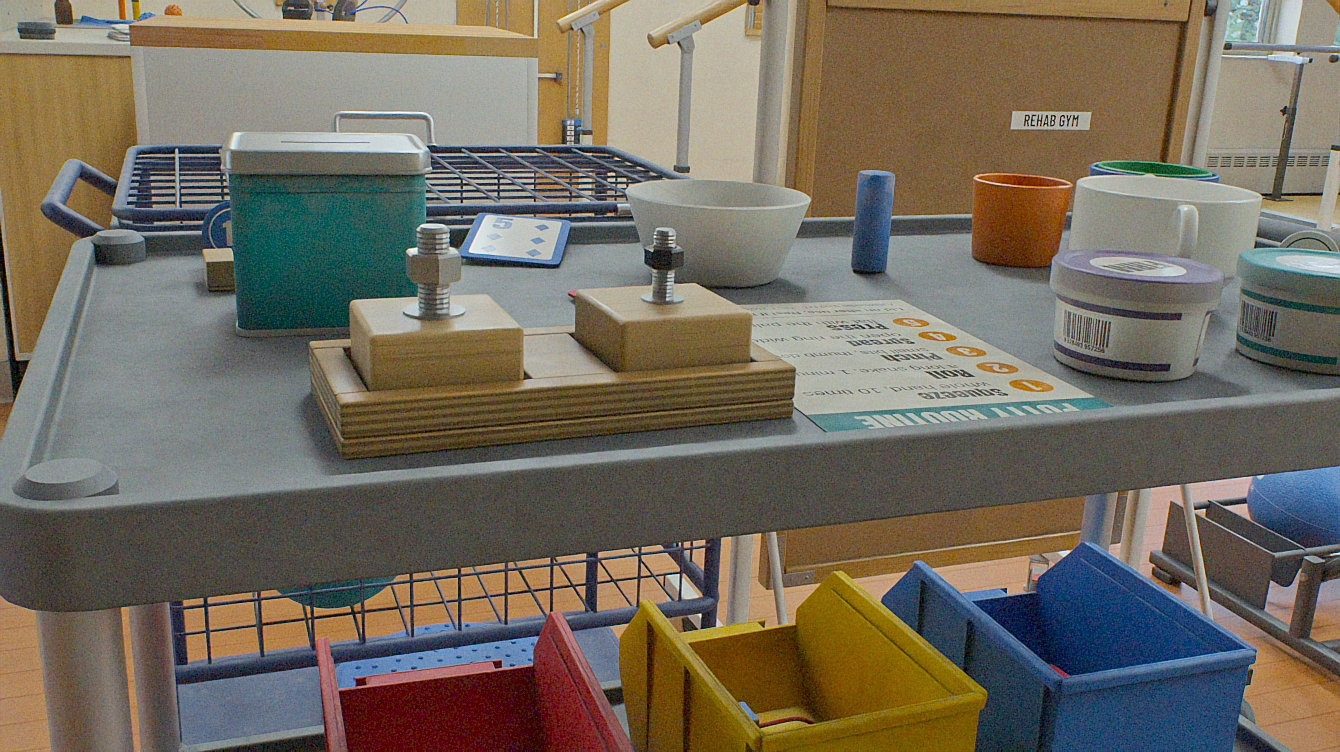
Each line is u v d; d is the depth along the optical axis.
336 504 0.402
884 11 1.621
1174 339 0.588
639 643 0.898
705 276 0.742
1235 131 7.427
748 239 0.730
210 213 0.743
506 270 0.772
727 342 0.517
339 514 0.403
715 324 0.513
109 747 0.412
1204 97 1.830
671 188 0.812
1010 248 0.844
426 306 0.490
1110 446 0.508
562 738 0.839
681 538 0.450
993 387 0.575
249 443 0.468
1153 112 1.812
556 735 0.856
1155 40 1.778
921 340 0.650
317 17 5.383
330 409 0.474
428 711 0.892
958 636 0.910
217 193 1.273
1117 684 0.807
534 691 0.918
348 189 0.598
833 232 0.933
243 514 0.392
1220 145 7.418
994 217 0.843
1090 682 0.798
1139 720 0.830
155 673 0.824
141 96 2.380
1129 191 0.806
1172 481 0.526
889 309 0.713
